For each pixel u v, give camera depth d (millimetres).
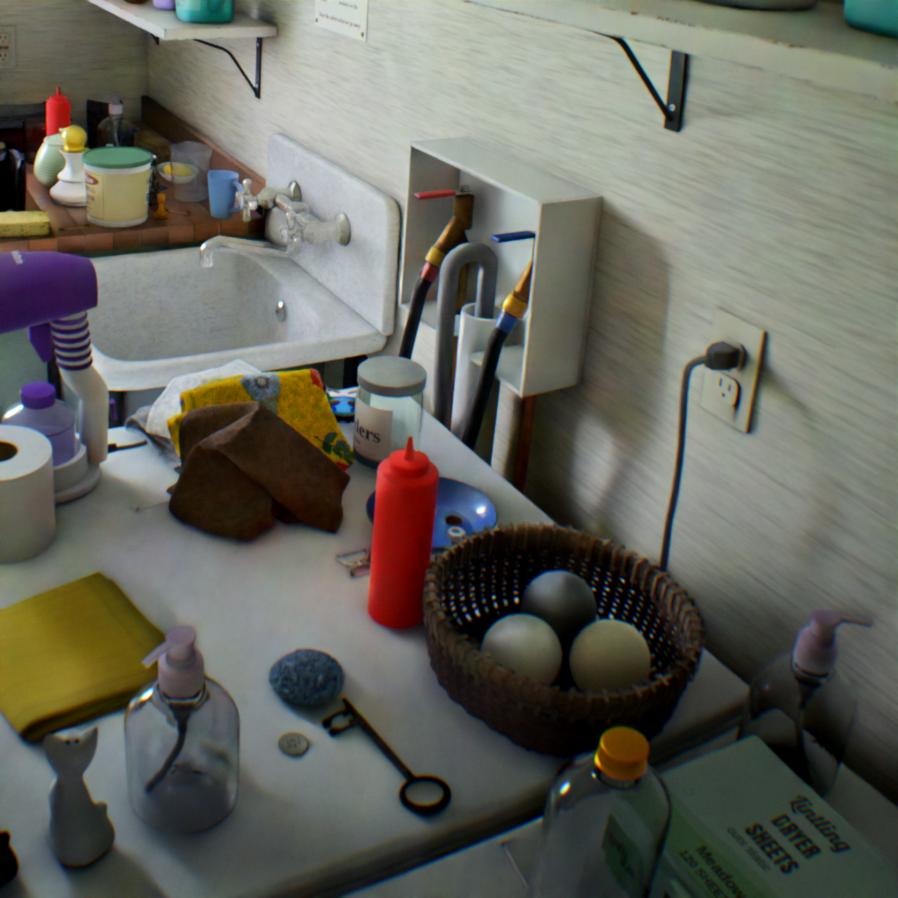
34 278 1065
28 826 681
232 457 1090
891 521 846
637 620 900
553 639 823
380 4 1677
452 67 1493
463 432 1296
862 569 872
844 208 895
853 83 564
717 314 1037
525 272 1256
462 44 1466
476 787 738
